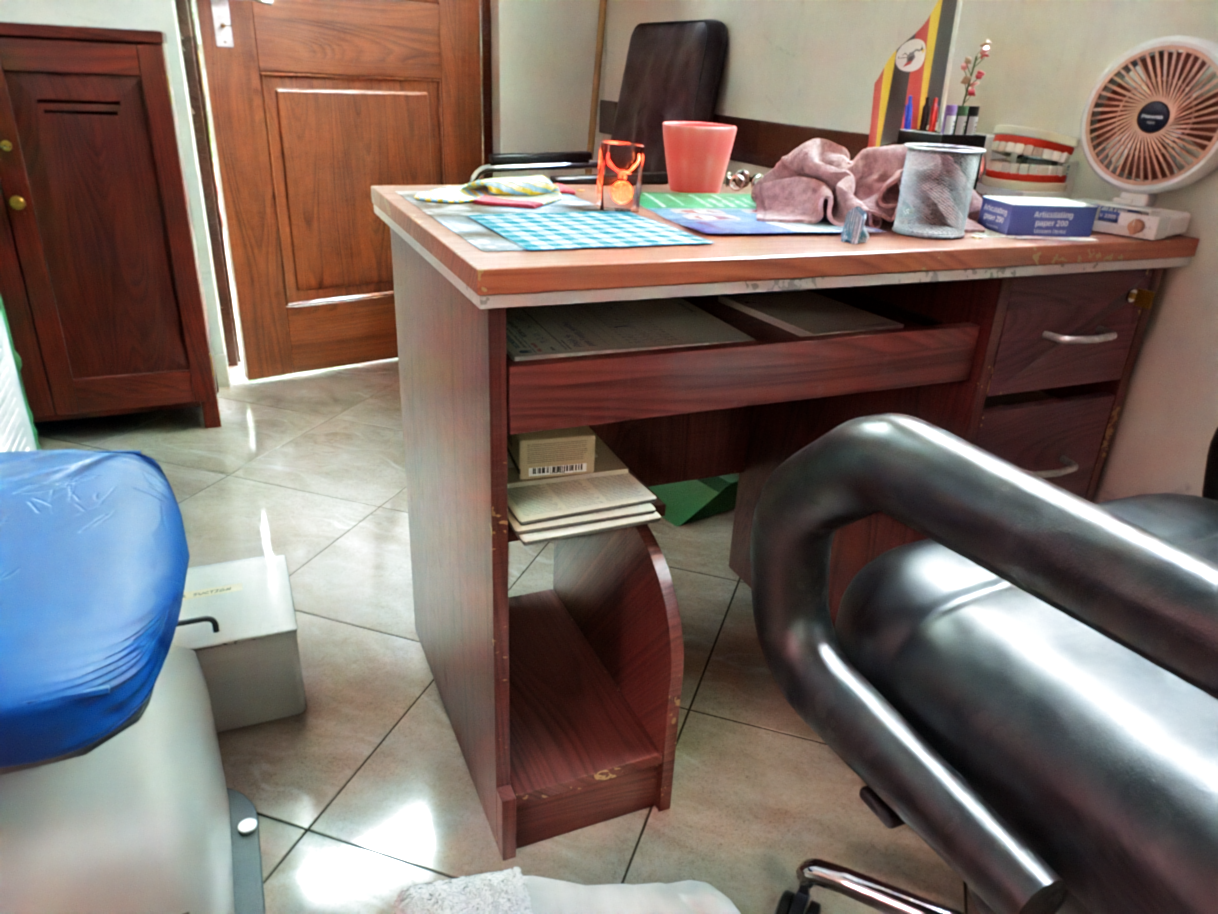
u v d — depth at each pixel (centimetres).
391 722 130.7
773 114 197.9
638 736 116.1
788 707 138.1
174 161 199.4
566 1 263.4
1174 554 41.9
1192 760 53.7
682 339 102.3
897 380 106.6
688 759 126.6
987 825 56.0
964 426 113.6
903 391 123.2
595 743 114.5
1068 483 126.3
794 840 114.0
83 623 66.6
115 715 64.1
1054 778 56.7
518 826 109.1
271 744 125.3
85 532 78.6
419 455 125.6
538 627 137.5
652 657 112.3
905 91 135.3
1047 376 115.2
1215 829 49.9
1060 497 47.3
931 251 96.1
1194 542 80.3
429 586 132.4
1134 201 114.9
